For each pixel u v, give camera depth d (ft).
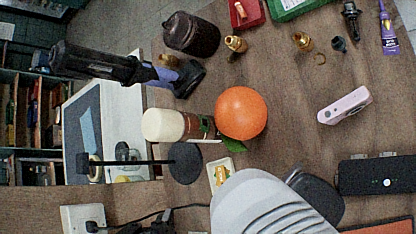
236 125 1.580
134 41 7.116
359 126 1.422
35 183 8.486
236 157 1.929
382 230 1.233
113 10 8.122
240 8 1.941
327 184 1.301
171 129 1.531
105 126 3.048
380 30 1.353
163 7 6.496
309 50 1.596
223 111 1.594
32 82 8.566
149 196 2.225
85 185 1.809
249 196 0.235
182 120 1.600
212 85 2.111
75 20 10.254
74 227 1.515
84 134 3.361
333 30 1.547
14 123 7.309
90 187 1.836
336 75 1.528
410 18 3.086
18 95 8.599
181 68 2.335
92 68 1.563
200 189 2.107
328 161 1.524
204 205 2.047
